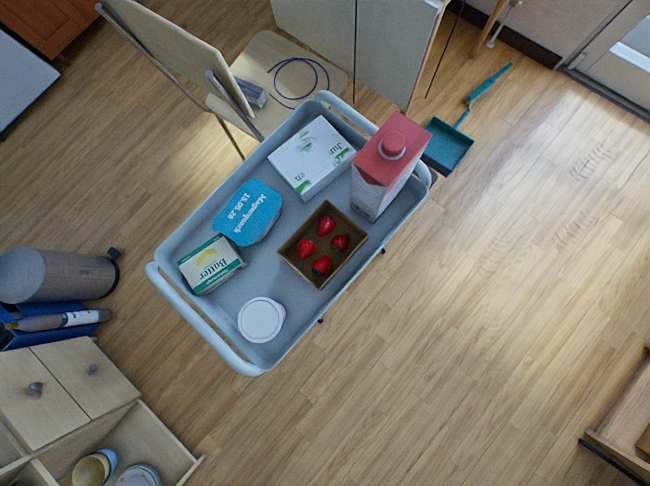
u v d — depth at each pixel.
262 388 1.133
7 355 0.880
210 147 1.341
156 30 0.486
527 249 1.161
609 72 1.199
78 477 0.987
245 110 0.571
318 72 0.858
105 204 1.324
